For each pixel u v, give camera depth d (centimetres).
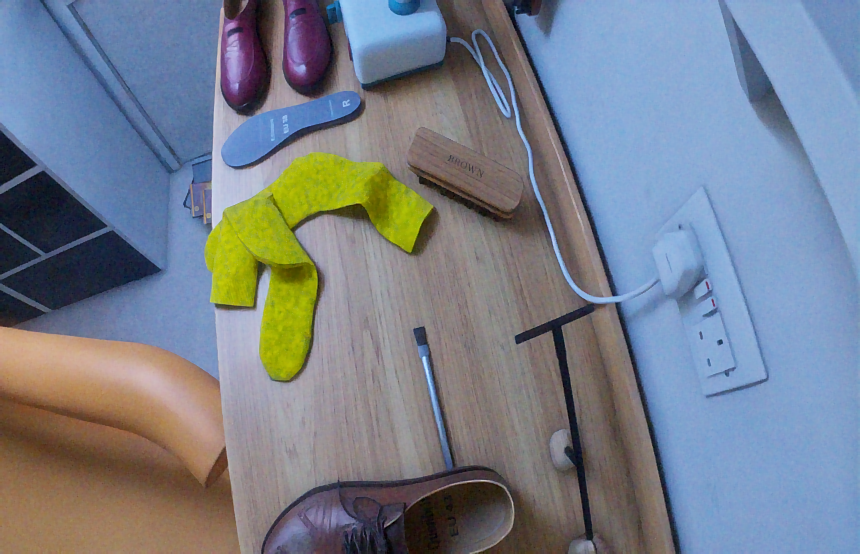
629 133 39.0
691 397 35.3
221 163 56.0
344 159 55.3
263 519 42.3
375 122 58.2
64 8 81.0
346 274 51.3
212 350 133.3
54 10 80.6
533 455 45.3
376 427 46.0
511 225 53.7
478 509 41.0
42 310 130.8
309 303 49.2
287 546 38.0
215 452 49.0
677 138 31.8
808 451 21.1
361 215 53.7
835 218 7.3
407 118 58.4
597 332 48.8
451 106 59.2
